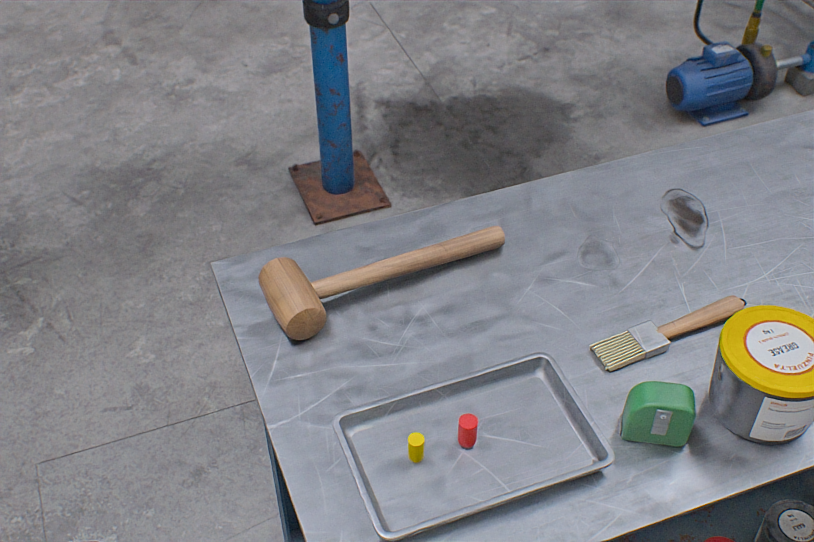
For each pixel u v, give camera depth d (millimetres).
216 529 1961
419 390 1094
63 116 2995
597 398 1116
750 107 3007
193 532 1956
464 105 3026
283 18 3414
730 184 1393
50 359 2288
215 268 1275
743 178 1402
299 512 1011
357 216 2650
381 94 3072
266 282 1190
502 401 1110
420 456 1040
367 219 2641
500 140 2894
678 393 1034
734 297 1203
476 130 2931
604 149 2859
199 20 3407
